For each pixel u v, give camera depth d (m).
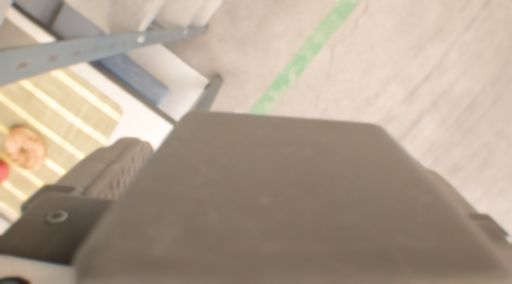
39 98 0.581
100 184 0.084
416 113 1.537
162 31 0.671
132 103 0.589
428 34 1.413
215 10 1.273
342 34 1.413
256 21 1.391
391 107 1.526
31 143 0.582
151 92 1.045
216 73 1.463
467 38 1.418
